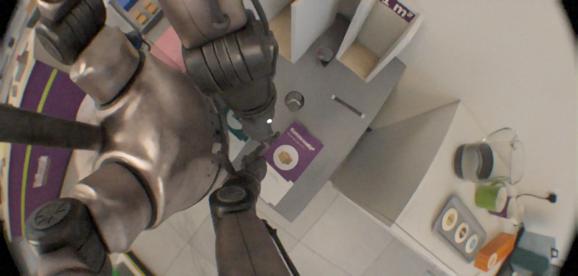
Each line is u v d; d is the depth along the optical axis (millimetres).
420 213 440
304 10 352
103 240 170
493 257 346
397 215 448
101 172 214
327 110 551
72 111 1103
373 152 959
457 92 468
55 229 90
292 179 520
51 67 692
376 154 902
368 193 697
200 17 106
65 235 97
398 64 567
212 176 426
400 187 528
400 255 1227
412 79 601
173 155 290
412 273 1204
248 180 320
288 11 578
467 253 417
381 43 498
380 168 754
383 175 688
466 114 469
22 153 602
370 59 560
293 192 528
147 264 1214
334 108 551
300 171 522
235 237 186
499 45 242
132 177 252
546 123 208
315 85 559
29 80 518
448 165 453
